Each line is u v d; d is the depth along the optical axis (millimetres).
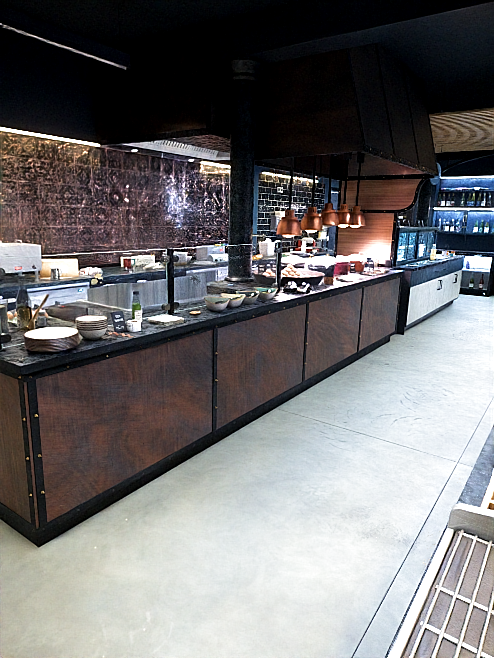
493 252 9728
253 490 2631
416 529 2337
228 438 3237
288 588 1944
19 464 2058
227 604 1857
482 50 4500
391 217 5980
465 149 8097
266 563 2081
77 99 4774
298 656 1647
